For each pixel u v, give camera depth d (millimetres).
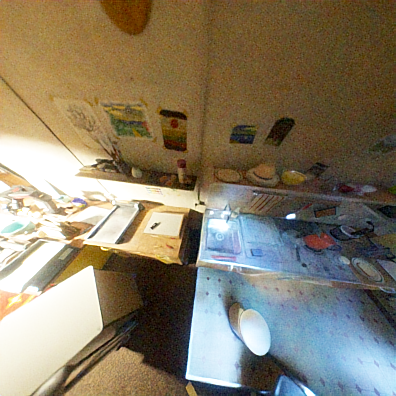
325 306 1316
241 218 1190
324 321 1223
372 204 872
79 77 517
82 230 1126
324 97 469
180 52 423
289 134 592
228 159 753
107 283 869
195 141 685
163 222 1085
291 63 411
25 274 765
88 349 707
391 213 763
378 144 575
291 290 1409
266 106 515
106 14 380
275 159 712
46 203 1013
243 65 429
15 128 771
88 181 1155
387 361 1053
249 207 1047
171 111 576
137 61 455
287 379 723
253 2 333
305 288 1433
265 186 660
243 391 902
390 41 354
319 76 427
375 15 326
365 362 1041
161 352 1014
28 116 693
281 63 414
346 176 743
